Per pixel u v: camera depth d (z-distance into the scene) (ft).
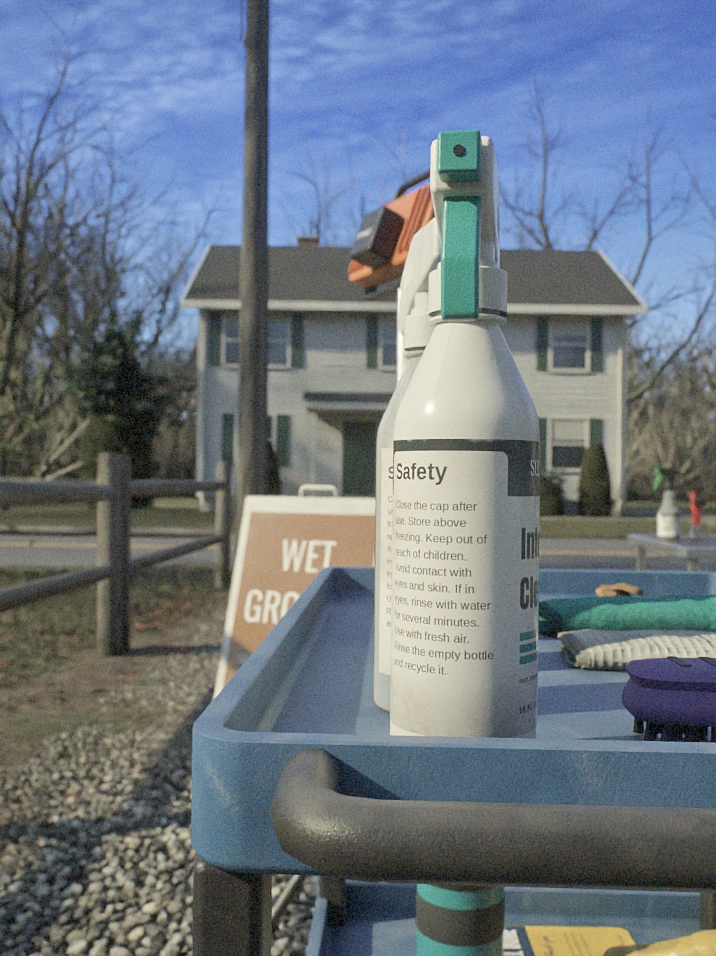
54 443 134.448
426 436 1.294
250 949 1.198
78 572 14.877
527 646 1.307
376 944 3.189
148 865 7.757
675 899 3.375
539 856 0.916
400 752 1.150
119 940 6.513
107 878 7.448
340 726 1.603
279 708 1.715
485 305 1.325
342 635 2.532
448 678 1.275
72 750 10.897
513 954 3.121
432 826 0.931
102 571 15.949
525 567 1.302
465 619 1.271
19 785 9.705
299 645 2.217
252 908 1.198
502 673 1.278
